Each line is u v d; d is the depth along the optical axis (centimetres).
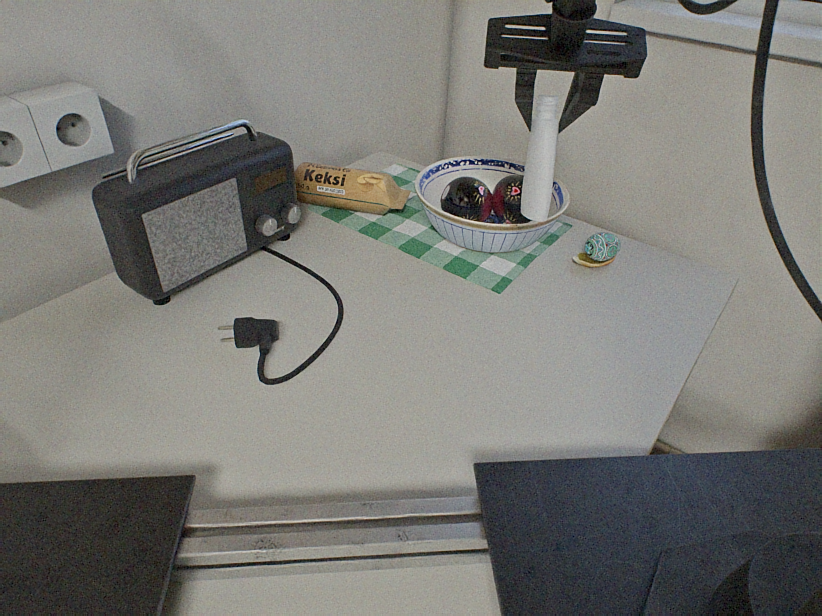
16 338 67.4
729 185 109.0
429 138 137.2
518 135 130.3
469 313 75.6
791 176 102.2
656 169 115.6
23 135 62.5
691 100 105.9
